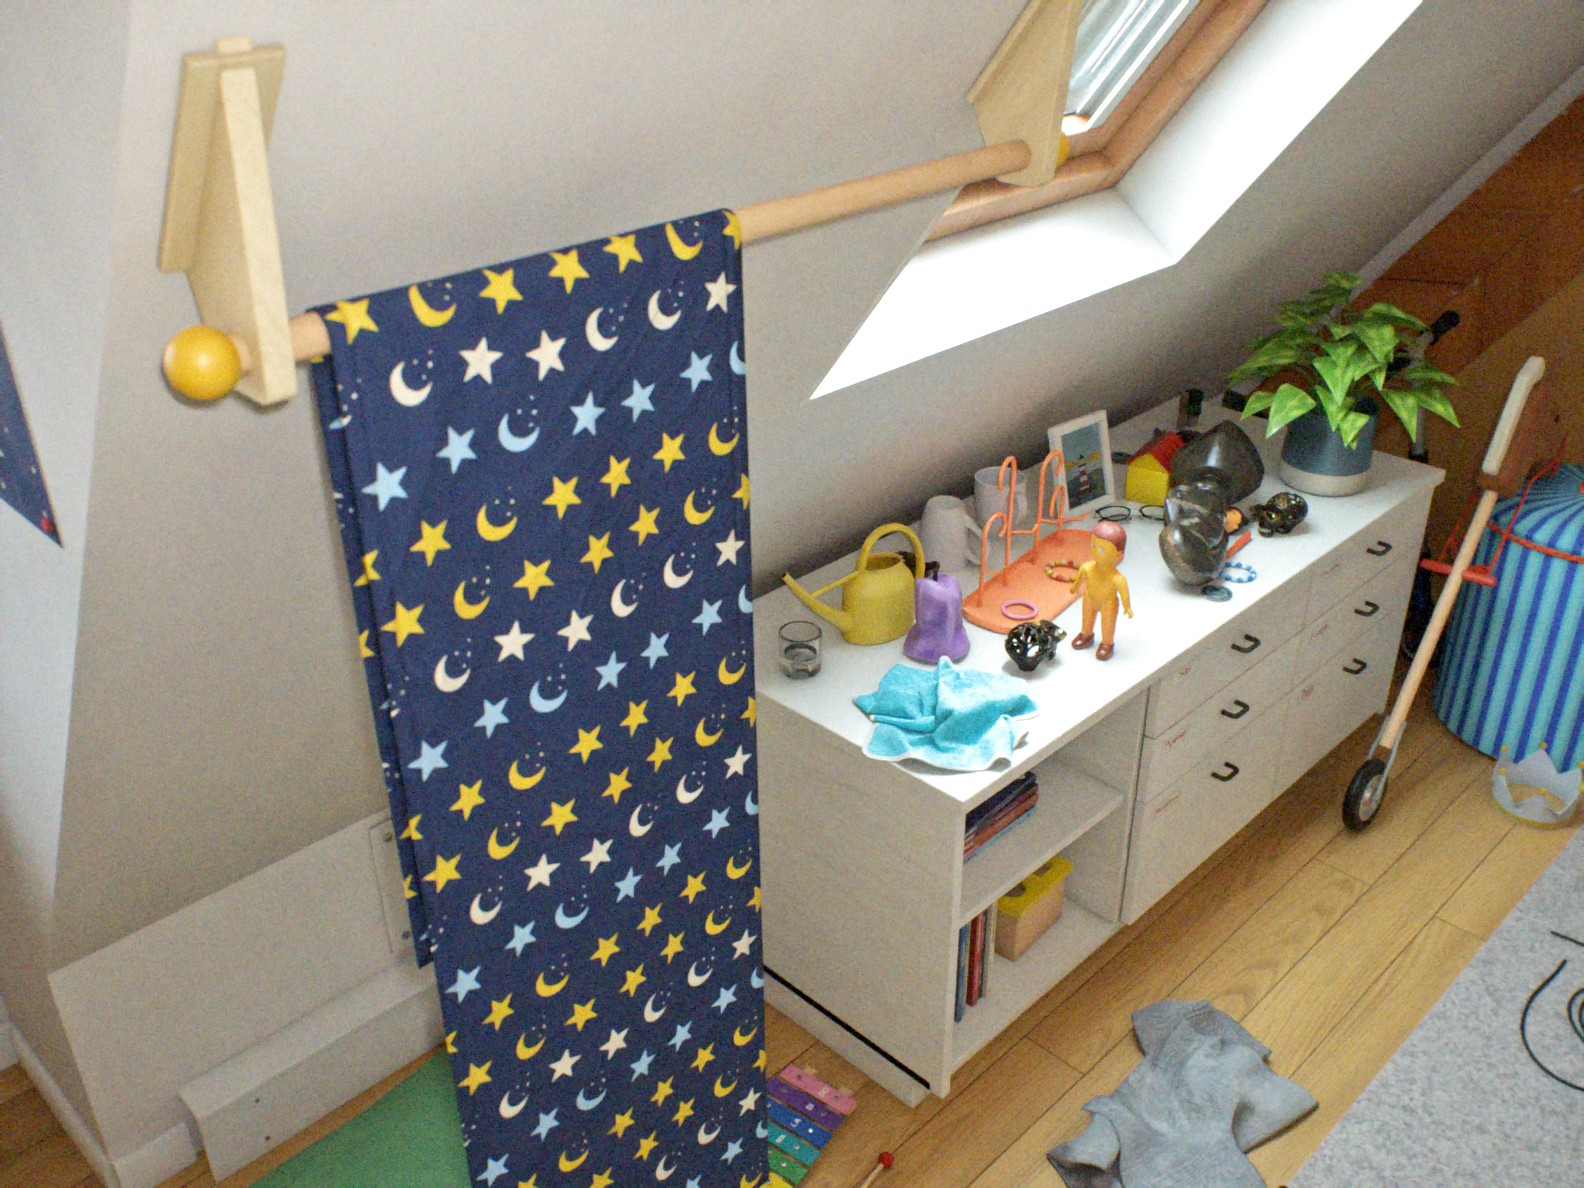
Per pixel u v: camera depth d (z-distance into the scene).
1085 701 1.927
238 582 1.172
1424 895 2.472
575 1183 1.231
